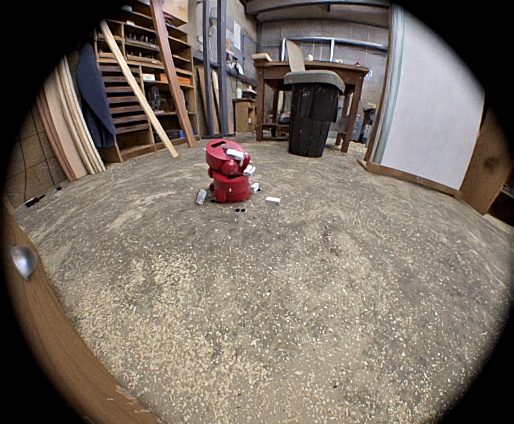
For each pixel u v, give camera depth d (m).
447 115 0.551
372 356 0.153
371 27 1.756
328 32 2.169
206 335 0.179
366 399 0.114
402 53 0.488
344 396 0.121
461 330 0.147
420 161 0.754
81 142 0.689
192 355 0.156
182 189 0.547
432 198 0.642
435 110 0.575
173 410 0.105
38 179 0.611
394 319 0.189
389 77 0.603
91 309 0.176
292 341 0.177
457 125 0.545
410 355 0.143
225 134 2.218
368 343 0.167
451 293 0.208
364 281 0.250
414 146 0.732
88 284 0.210
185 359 0.151
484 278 0.219
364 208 0.474
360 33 1.945
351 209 0.463
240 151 0.418
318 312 0.209
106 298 0.196
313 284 0.248
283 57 2.759
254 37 2.602
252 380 0.140
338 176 0.742
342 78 1.097
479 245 0.326
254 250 0.309
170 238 0.327
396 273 0.261
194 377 0.137
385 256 0.299
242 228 0.365
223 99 1.908
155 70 1.027
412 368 0.129
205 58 1.334
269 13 2.168
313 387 0.133
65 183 0.749
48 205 0.473
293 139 1.067
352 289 0.238
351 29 1.954
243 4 1.707
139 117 1.061
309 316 0.204
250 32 2.386
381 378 0.129
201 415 0.106
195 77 1.763
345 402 0.116
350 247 0.322
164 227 0.359
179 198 0.486
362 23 1.758
